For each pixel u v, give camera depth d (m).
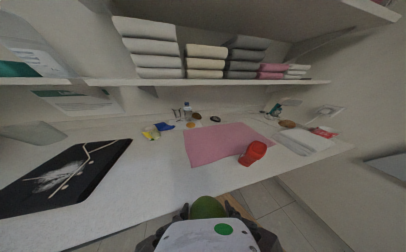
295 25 0.348
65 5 0.275
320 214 0.655
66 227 0.199
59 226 0.200
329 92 0.510
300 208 0.751
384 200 0.418
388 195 0.406
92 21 0.307
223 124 0.630
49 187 0.246
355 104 0.441
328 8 0.261
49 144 0.432
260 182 0.932
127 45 0.236
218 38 0.427
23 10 0.265
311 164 0.650
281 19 0.314
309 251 0.565
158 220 0.677
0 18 0.265
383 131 0.390
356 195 0.489
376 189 0.431
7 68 0.245
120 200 0.243
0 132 0.469
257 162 0.358
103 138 0.479
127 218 0.213
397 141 0.368
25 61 0.250
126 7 0.269
